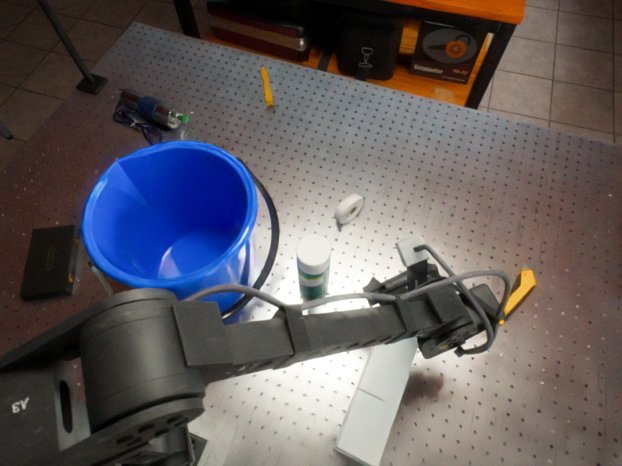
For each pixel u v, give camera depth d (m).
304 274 0.745
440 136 1.071
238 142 1.066
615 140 2.061
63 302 0.869
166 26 2.490
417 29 1.626
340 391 0.783
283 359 0.346
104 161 1.040
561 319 0.845
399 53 1.564
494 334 0.580
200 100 1.136
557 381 0.790
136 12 2.551
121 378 0.243
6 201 0.986
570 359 0.808
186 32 1.468
